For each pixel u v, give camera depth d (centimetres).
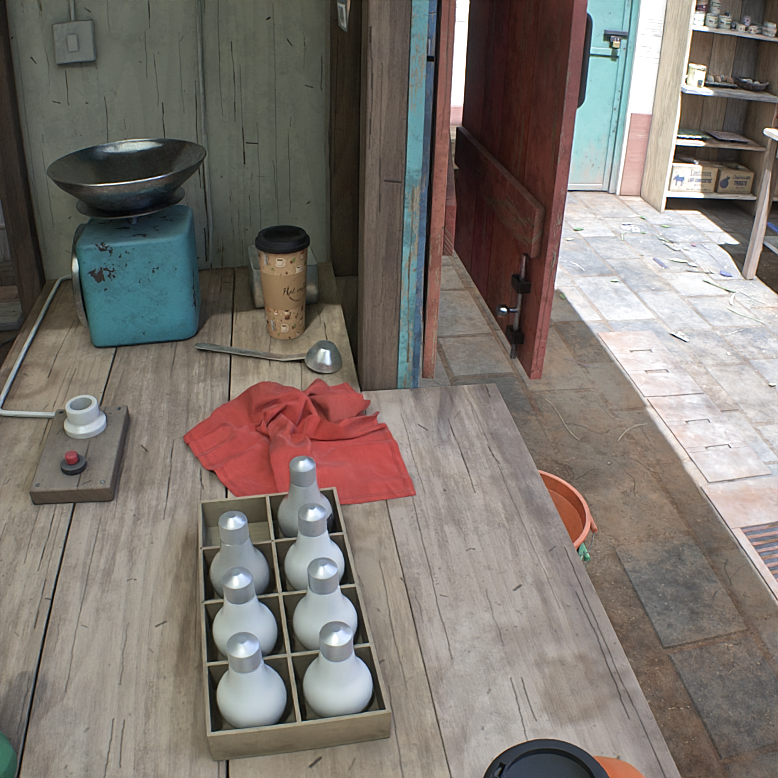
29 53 117.5
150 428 97.1
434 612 73.2
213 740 56.4
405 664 67.8
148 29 119.5
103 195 98.8
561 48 86.0
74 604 71.5
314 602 64.2
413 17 81.1
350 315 148.4
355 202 138.1
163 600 72.9
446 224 97.4
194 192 136.8
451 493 88.5
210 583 74.6
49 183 130.6
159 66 123.4
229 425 95.6
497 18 108.6
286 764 58.4
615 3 415.9
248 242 144.0
